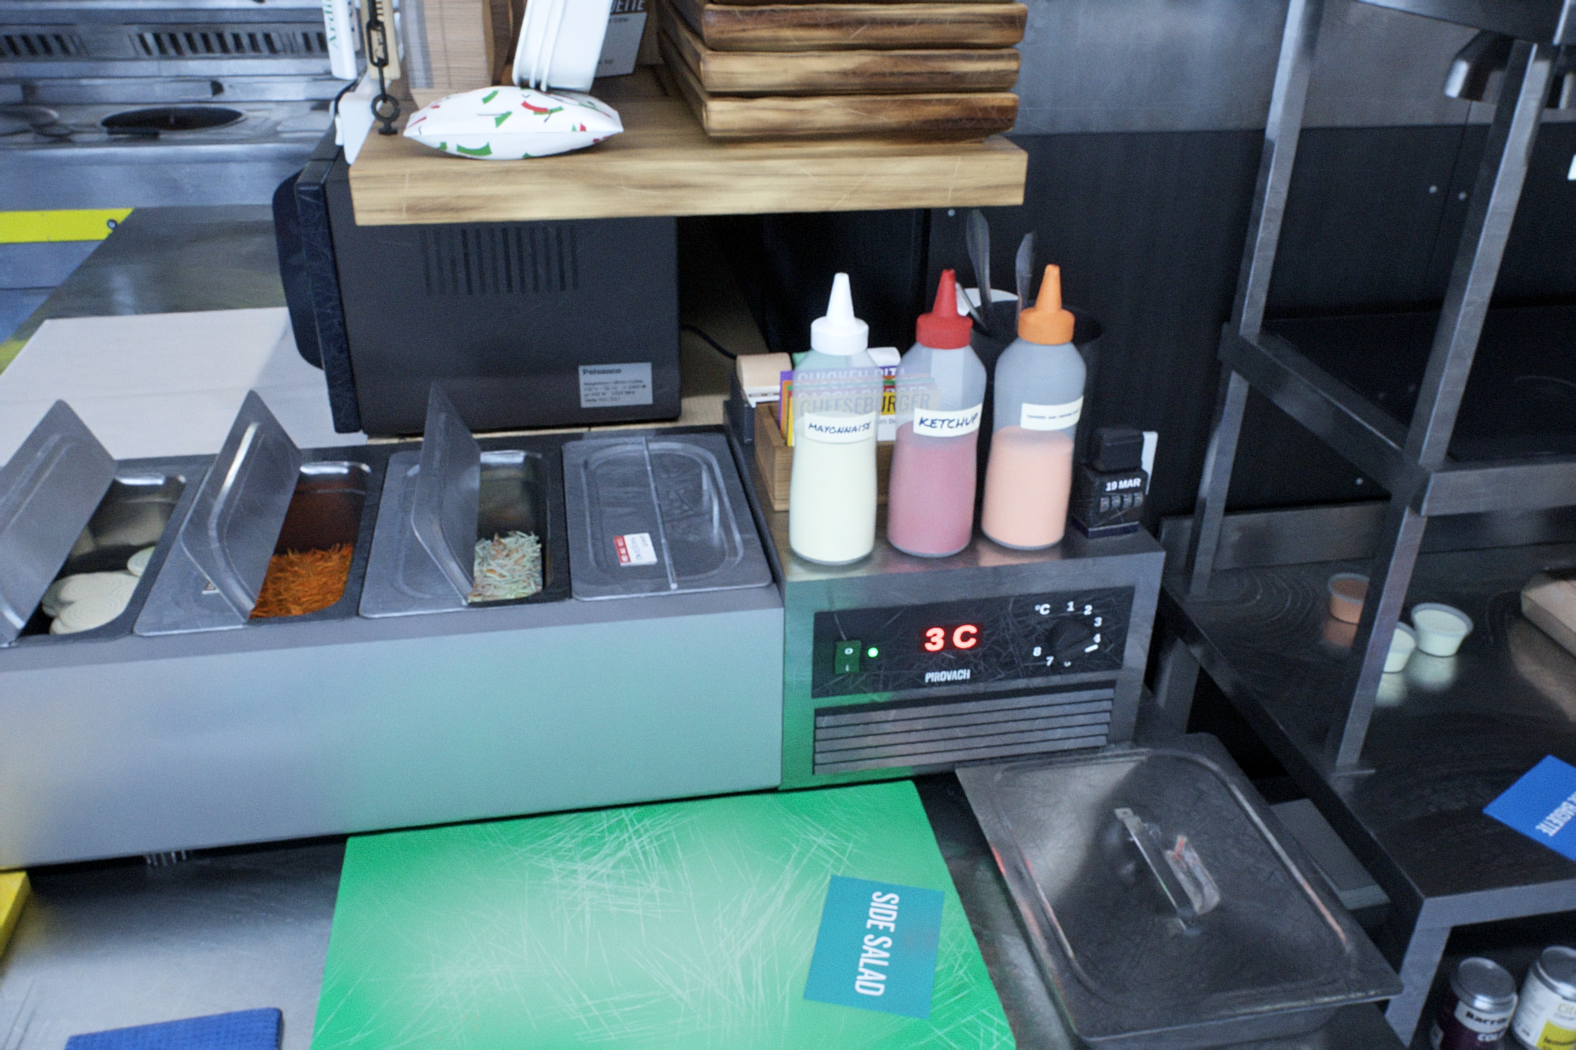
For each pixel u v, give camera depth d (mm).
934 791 1281
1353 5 1378
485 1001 1020
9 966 1068
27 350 2233
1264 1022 999
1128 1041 981
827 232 1939
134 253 2784
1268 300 1528
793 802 1233
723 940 1080
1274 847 1127
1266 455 1632
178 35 4064
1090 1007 967
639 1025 1002
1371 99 1432
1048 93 1364
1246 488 1651
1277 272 1513
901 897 1124
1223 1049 1016
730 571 1153
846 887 1133
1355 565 1689
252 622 1070
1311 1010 996
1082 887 1081
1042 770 1213
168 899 1137
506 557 1319
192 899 1137
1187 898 1061
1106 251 1461
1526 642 1535
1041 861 1107
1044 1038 1022
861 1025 1006
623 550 1190
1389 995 982
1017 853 1116
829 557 1108
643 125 1173
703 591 1126
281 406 2042
